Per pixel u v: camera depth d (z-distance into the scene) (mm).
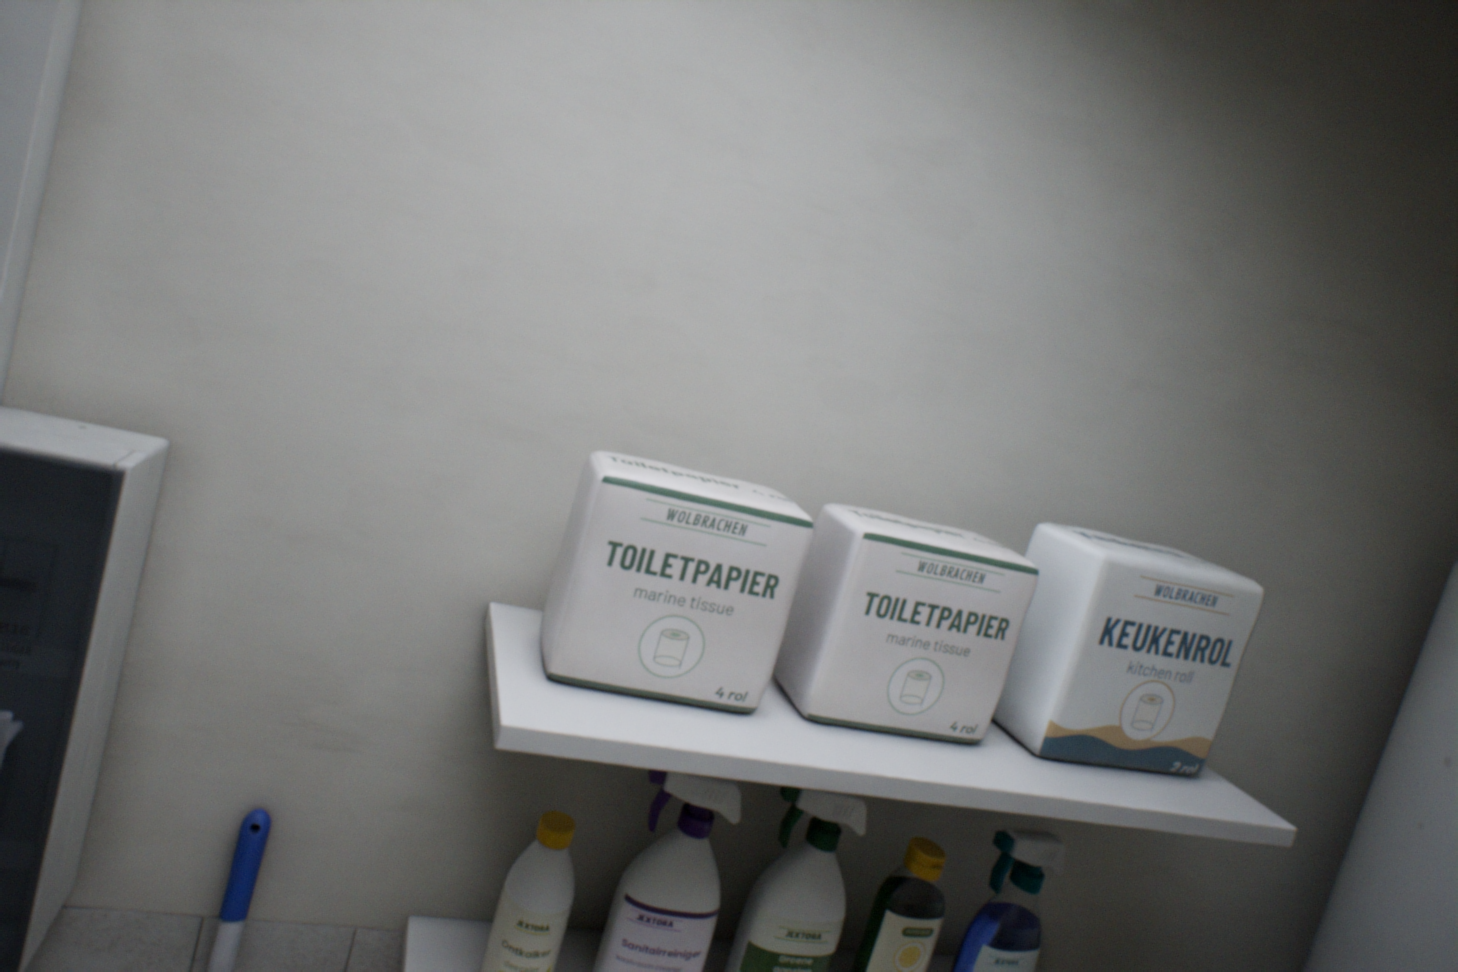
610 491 718
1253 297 1033
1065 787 806
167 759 836
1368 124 1031
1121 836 1121
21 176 698
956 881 1073
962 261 940
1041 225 955
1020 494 1003
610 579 727
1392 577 1155
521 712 677
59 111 727
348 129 784
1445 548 1168
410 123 795
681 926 830
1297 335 1057
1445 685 971
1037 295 967
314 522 832
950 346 953
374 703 873
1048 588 878
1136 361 1010
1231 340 1036
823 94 877
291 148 776
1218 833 833
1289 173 1017
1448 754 941
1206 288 1016
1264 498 1085
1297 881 1205
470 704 896
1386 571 1151
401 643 870
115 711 818
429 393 837
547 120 821
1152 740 878
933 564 793
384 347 821
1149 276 996
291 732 859
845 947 1051
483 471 861
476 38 796
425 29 785
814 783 722
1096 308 987
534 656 783
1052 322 977
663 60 836
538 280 843
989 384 971
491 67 803
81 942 844
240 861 837
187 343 782
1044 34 920
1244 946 1202
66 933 839
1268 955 1216
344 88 778
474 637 886
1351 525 1124
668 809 967
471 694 894
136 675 818
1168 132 972
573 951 928
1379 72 1022
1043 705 850
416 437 841
